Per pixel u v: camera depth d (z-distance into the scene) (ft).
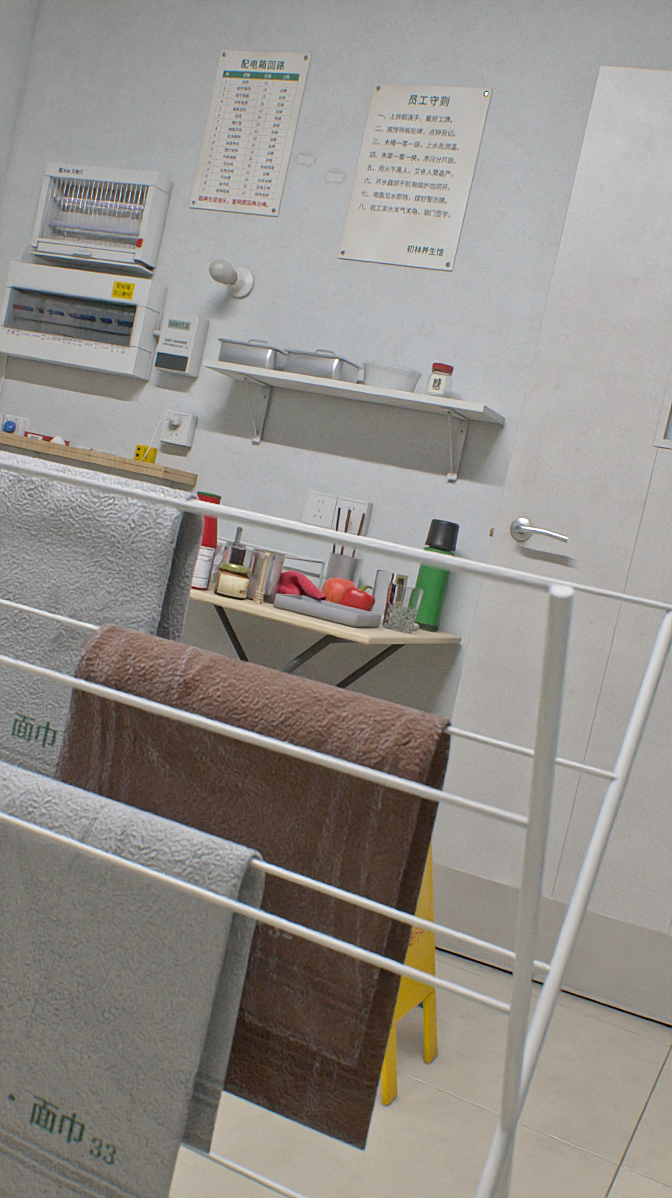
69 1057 3.733
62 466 4.556
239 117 10.285
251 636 10.141
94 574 4.423
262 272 10.174
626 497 8.446
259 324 10.175
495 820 8.756
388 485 9.649
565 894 8.584
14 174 11.310
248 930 3.681
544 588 2.235
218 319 10.345
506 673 8.731
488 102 9.352
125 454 10.716
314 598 8.488
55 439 10.495
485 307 9.341
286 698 3.749
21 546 4.556
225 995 3.710
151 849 3.641
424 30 9.605
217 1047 3.717
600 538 8.506
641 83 8.416
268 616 7.807
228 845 3.584
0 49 10.917
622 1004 8.448
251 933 3.676
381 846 3.585
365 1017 3.594
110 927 3.683
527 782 8.678
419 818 3.728
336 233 9.892
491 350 9.313
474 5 9.433
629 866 8.434
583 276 8.549
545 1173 5.953
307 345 9.981
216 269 9.813
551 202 9.140
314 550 9.912
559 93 9.132
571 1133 6.442
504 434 9.254
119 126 10.821
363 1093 3.787
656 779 8.373
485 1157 5.981
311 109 10.014
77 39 11.038
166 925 3.605
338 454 9.840
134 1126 3.640
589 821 8.528
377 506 9.685
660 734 8.364
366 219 9.765
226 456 10.281
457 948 8.847
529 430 8.678
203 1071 3.735
